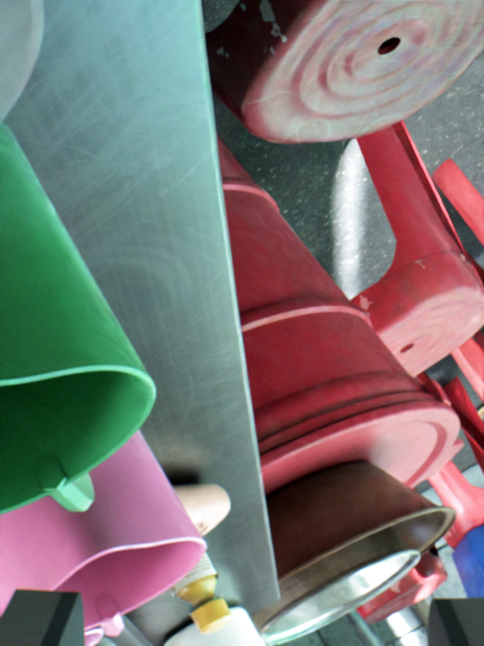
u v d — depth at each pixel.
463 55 1.363
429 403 1.444
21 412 0.426
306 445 1.317
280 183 2.407
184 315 0.611
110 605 0.576
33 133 0.440
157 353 0.628
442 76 1.376
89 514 0.508
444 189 2.704
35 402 0.427
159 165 0.498
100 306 0.386
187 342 0.636
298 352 1.410
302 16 1.159
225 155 1.633
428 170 2.690
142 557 0.584
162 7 0.425
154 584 0.580
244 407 0.746
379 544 1.401
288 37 1.171
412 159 2.246
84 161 0.469
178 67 0.455
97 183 0.485
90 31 0.415
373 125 1.375
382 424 1.382
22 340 0.353
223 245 0.576
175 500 0.548
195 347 0.646
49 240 0.387
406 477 1.636
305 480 1.396
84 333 0.367
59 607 0.131
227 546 0.960
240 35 1.202
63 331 0.362
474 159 2.764
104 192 0.492
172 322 0.610
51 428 0.424
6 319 0.355
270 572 1.092
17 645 0.119
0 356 0.345
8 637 0.121
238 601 1.121
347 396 1.385
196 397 0.697
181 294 0.592
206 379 0.685
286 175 2.395
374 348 1.493
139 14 0.421
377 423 1.371
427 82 1.370
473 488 3.429
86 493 0.437
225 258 0.587
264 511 0.935
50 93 0.428
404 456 1.550
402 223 1.919
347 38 1.220
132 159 0.485
